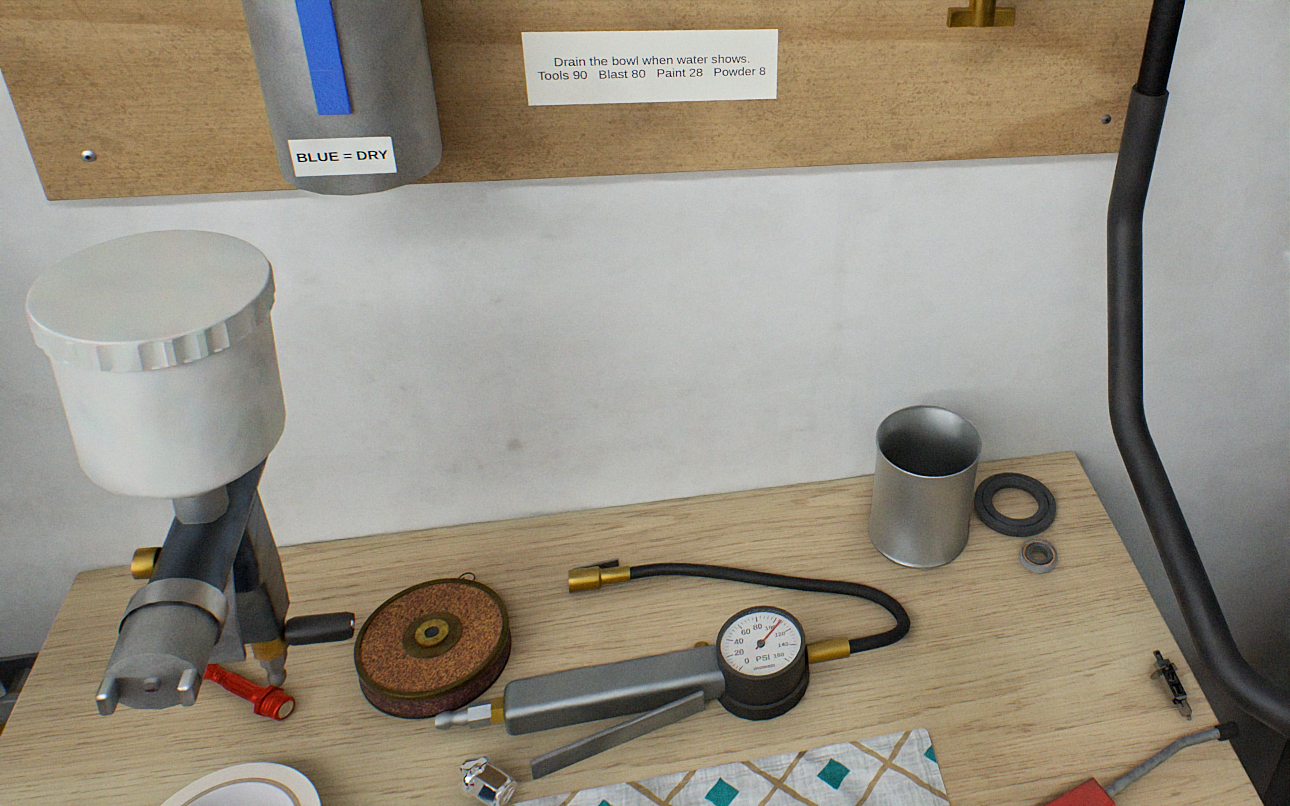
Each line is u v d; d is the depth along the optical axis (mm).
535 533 901
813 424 949
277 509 853
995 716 796
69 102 650
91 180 675
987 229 892
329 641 722
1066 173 884
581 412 880
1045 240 913
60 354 486
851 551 915
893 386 951
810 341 903
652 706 767
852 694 801
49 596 840
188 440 520
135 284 516
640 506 936
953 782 751
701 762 747
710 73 743
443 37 686
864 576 894
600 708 755
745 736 766
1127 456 820
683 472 939
